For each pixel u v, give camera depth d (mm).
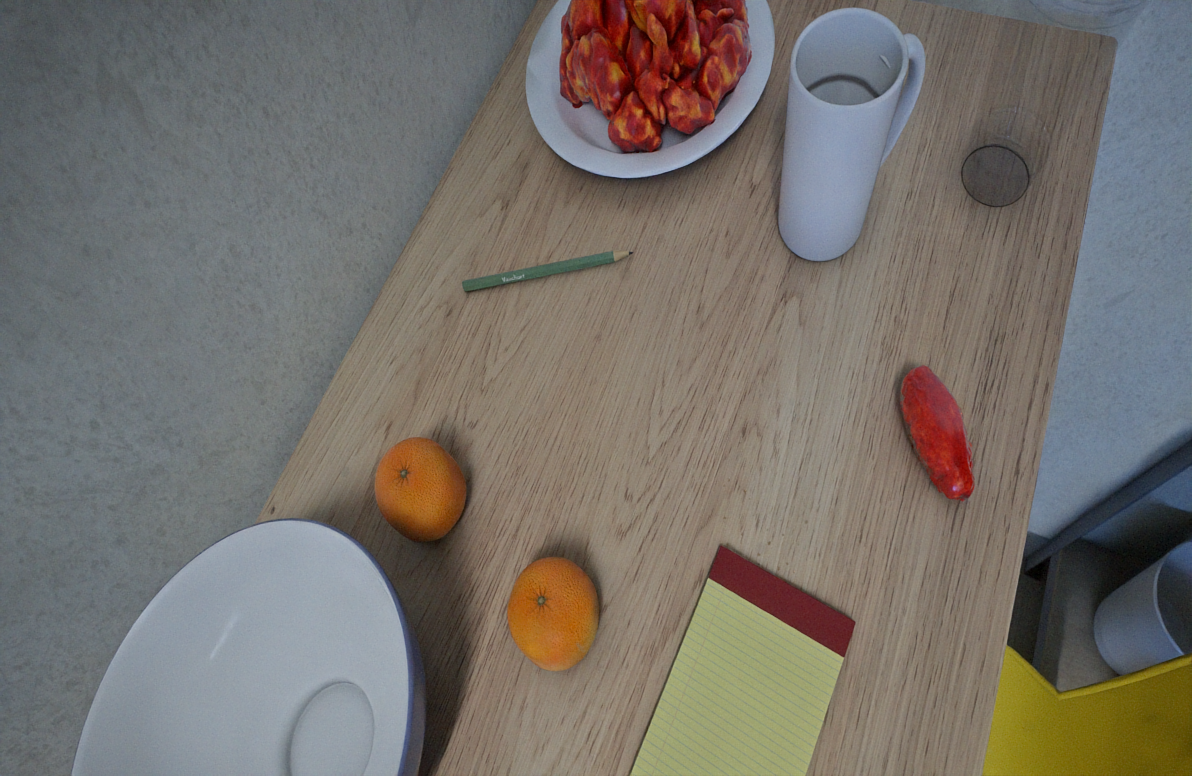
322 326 403
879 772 289
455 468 344
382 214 425
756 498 341
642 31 392
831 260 383
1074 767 473
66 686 314
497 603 343
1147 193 500
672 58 380
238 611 313
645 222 414
